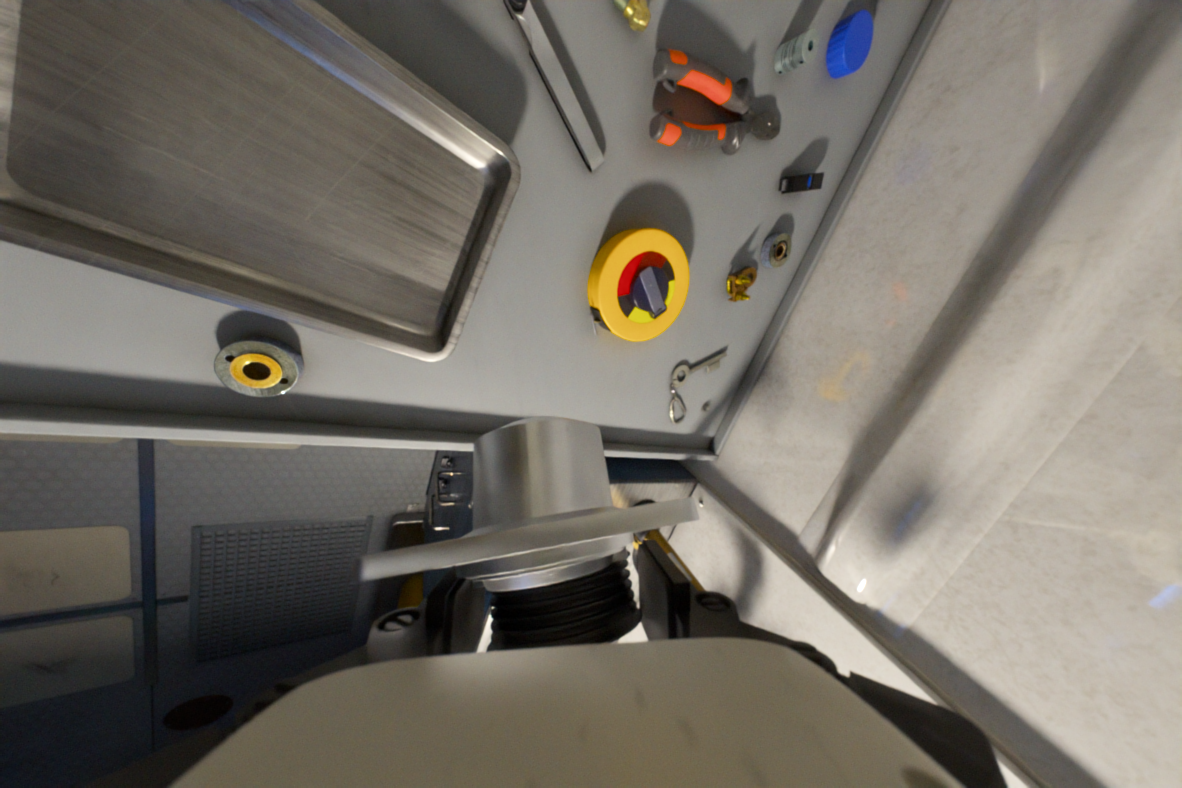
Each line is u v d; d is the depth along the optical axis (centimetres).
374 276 24.5
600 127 27.9
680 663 5.3
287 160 20.1
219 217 19.8
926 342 34.9
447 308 27.3
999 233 31.8
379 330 24.4
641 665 5.2
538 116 25.6
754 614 43.7
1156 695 22.2
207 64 17.5
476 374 31.5
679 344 42.5
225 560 104.4
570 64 25.2
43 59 15.3
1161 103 23.7
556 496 9.2
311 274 22.8
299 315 21.0
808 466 42.8
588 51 25.4
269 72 18.5
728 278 41.2
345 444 26.7
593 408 40.1
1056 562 26.3
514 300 30.4
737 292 40.8
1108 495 24.9
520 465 9.5
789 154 38.5
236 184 19.6
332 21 16.9
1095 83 28.5
